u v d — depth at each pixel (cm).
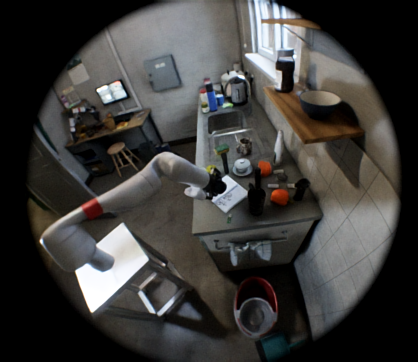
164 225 188.2
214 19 169.4
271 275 134.1
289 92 66.3
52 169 144.1
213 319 120.0
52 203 187.7
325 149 64.0
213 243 90.1
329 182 64.9
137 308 133.3
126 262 79.3
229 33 181.4
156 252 126.1
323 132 44.7
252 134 127.2
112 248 86.1
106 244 88.4
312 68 61.0
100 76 206.0
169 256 162.4
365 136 42.2
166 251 166.5
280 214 78.0
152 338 115.4
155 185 41.8
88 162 257.4
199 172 55.6
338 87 49.0
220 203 87.9
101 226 204.1
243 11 136.3
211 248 95.3
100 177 278.9
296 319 108.7
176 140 291.1
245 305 103.0
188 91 232.5
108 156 273.4
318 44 51.7
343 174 54.9
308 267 97.8
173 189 224.4
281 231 83.2
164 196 218.8
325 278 75.9
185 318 123.4
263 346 100.8
